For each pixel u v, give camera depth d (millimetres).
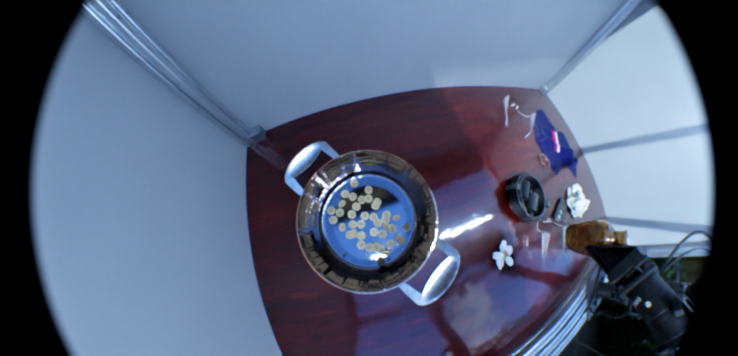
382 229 316
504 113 421
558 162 369
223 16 103
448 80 414
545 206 285
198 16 78
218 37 128
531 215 277
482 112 415
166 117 128
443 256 302
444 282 195
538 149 383
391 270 263
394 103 416
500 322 249
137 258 65
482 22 215
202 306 133
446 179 350
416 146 374
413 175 253
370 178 348
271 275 289
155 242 96
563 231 302
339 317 268
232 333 158
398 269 249
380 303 277
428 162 362
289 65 249
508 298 265
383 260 294
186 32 85
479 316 259
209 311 141
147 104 87
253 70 221
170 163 141
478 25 225
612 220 267
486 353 226
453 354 234
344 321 265
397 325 263
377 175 347
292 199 338
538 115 431
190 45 106
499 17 193
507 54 308
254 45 177
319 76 303
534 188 324
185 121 171
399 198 335
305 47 225
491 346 231
